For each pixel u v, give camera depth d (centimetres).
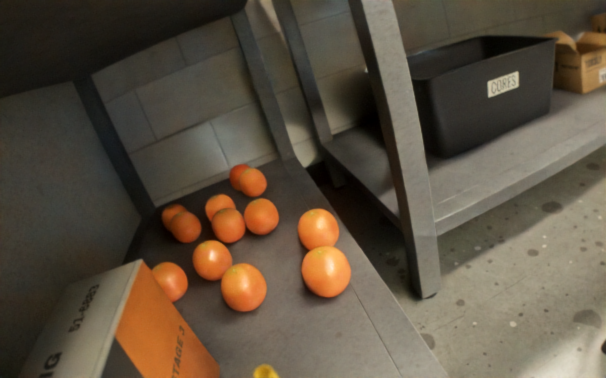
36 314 50.2
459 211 60.9
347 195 121.0
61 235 68.0
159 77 105.9
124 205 108.9
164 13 52.4
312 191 87.7
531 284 60.8
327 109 123.2
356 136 113.5
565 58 87.9
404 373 36.5
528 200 84.0
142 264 36.4
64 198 74.4
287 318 51.2
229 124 117.4
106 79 101.7
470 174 70.3
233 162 122.9
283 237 72.7
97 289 33.5
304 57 105.7
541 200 81.8
